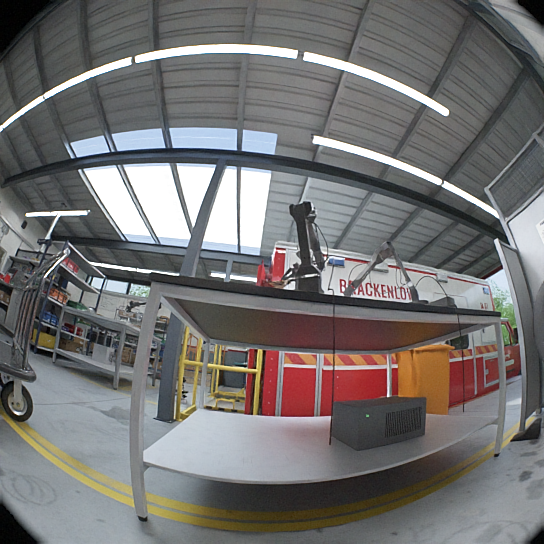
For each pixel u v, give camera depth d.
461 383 2.256
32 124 1.417
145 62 1.468
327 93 2.067
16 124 1.144
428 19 0.796
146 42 1.207
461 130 2.024
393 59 1.465
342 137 2.660
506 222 1.233
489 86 1.208
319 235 4.863
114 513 0.234
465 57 1.030
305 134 2.669
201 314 0.871
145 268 6.196
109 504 0.262
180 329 1.781
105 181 3.273
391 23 1.046
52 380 1.157
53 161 2.416
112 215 4.302
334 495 0.601
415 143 2.508
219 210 4.255
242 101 2.113
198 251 2.136
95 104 1.684
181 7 0.893
